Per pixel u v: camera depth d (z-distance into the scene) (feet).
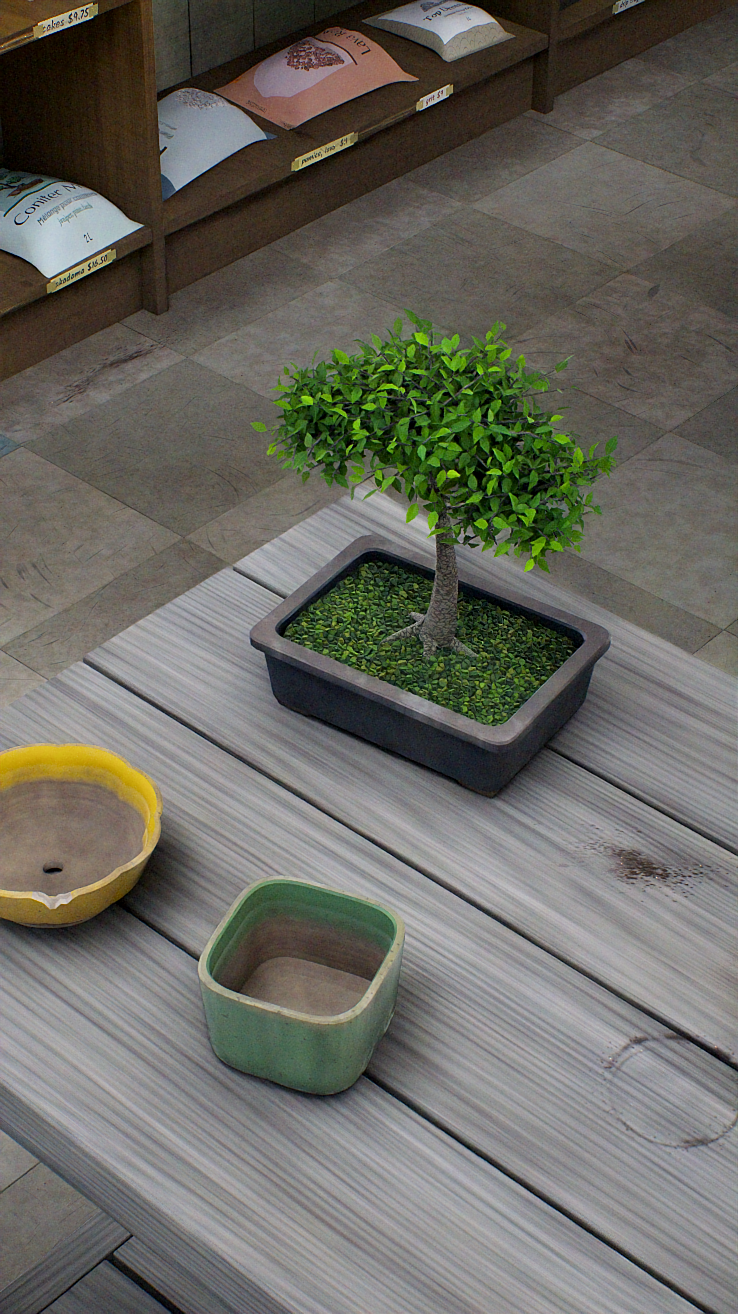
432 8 12.388
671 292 11.260
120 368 10.689
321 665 4.927
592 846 4.799
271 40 12.374
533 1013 4.440
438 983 4.499
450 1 12.463
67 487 9.943
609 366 10.730
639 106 12.841
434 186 12.094
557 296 11.224
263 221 11.491
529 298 11.207
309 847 4.792
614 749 5.038
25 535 9.670
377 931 4.352
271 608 5.416
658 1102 4.271
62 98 10.764
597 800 4.909
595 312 11.108
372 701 4.913
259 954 4.447
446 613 4.926
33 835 4.765
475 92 12.347
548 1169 4.150
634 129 12.621
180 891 4.690
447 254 11.536
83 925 4.613
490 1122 4.232
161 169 11.058
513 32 12.487
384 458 4.649
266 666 5.250
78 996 4.466
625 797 4.917
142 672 5.230
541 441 4.591
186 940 4.583
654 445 10.222
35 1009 4.439
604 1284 3.959
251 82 11.827
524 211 11.890
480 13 12.364
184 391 10.541
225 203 11.077
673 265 11.466
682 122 12.692
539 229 11.743
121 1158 4.162
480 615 5.100
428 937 4.594
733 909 4.660
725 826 4.850
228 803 4.894
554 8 12.386
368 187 12.006
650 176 12.199
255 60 12.192
